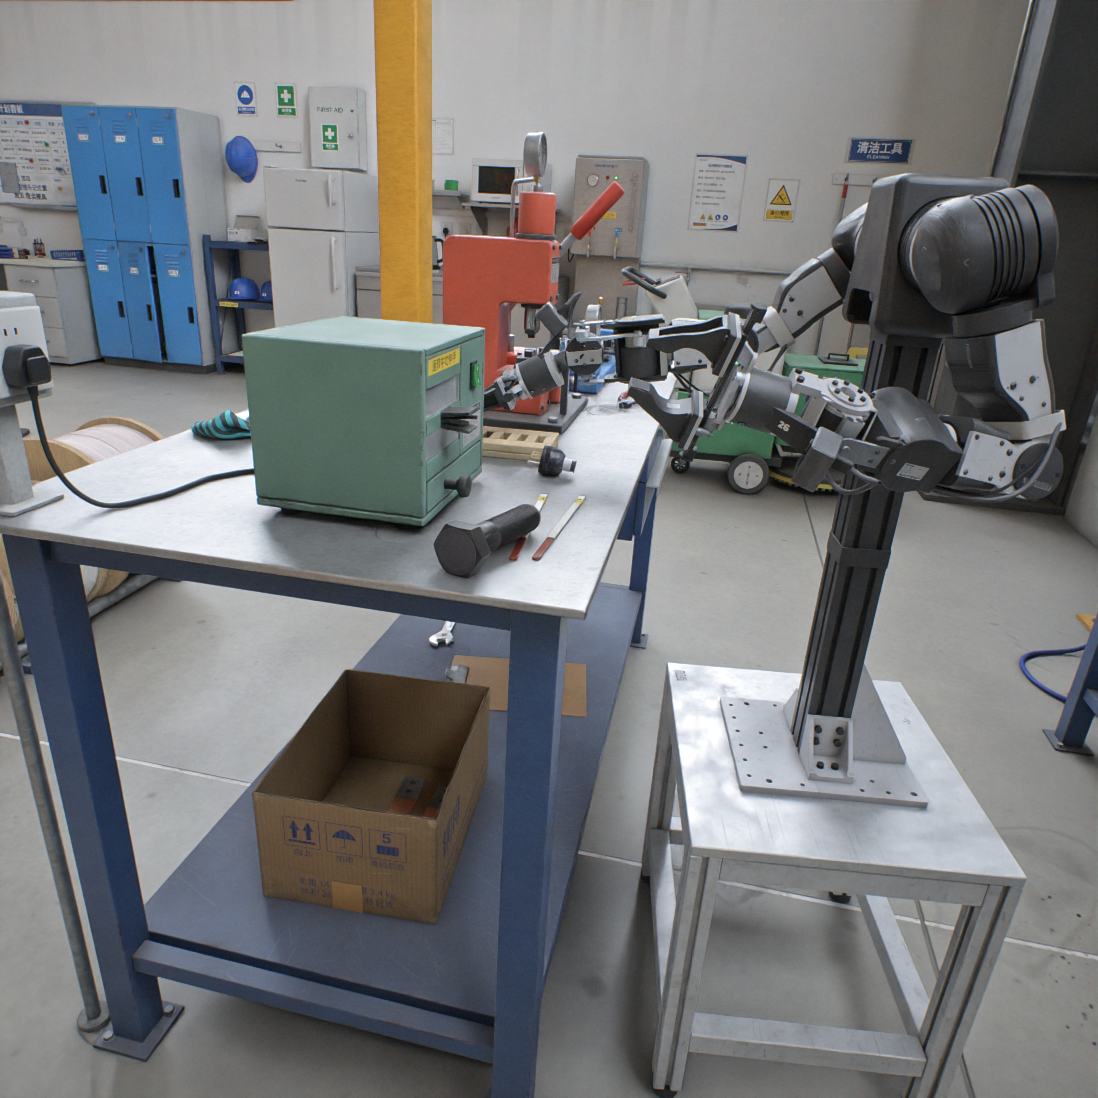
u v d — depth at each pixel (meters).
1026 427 0.776
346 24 5.333
